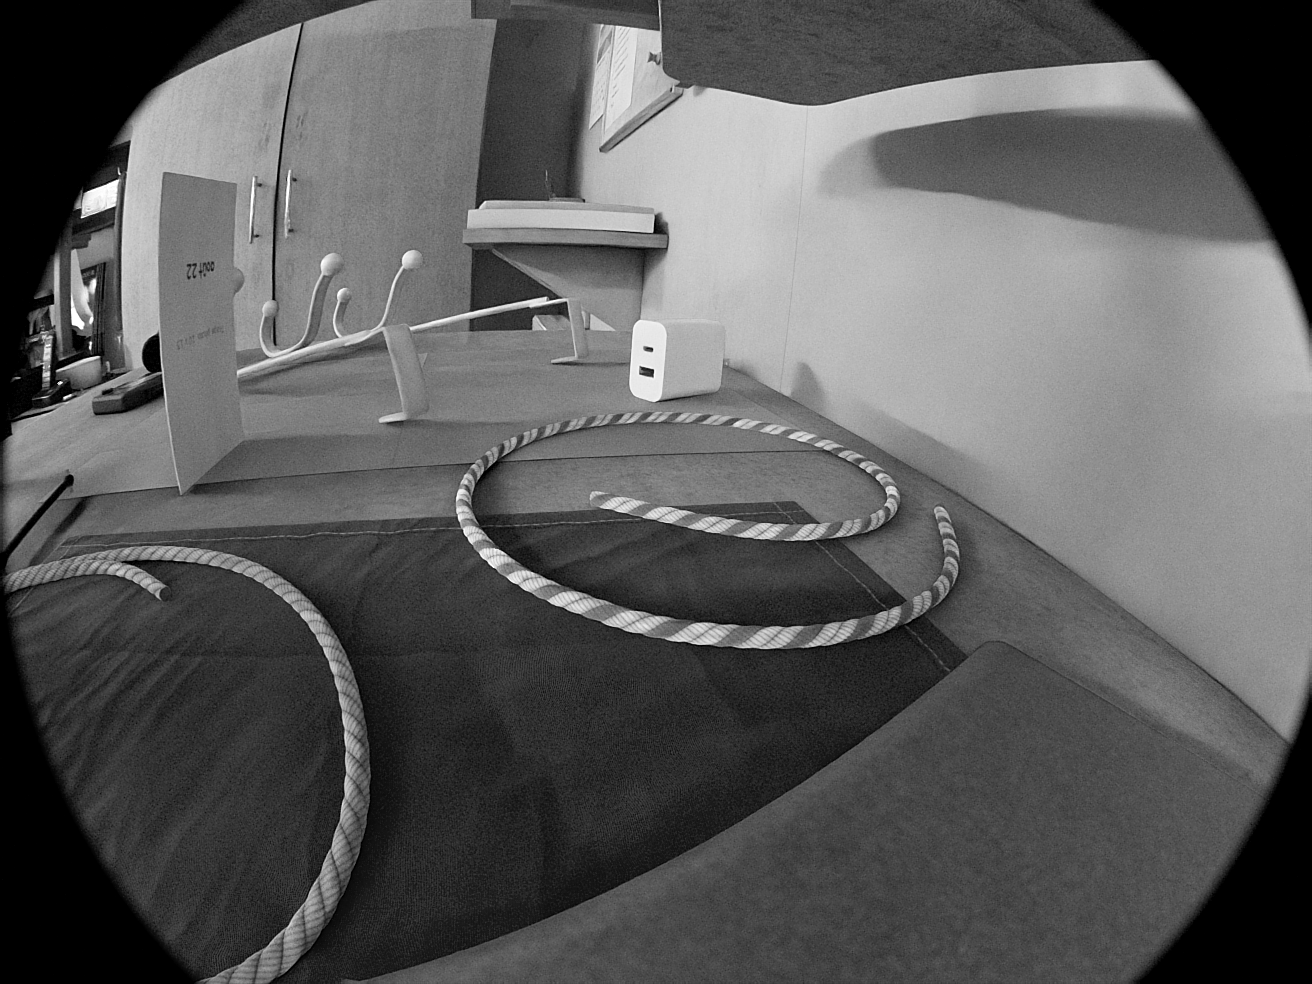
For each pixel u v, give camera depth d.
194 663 0.104
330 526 0.175
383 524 0.181
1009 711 0.106
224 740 0.087
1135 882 0.060
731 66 0.222
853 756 0.097
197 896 0.055
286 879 0.065
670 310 0.682
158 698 0.091
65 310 0.914
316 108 0.946
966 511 0.236
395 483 0.215
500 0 0.446
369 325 1.223
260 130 0.912
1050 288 0.197
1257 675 0.111
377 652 0.122
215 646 0.112
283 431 0.266
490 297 1.618
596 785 0.097
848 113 0.308
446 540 0.175
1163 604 0.156
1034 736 0.098
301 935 0.054
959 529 0.217
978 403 0.250
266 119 0.905
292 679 0.108
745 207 0.468
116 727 0.079
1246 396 0.117
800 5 0.144
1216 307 0.122
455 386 0.366
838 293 0.354
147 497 0.182
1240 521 0.123
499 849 0.081
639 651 0.134
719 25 0.172
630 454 0.263
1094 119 0.148
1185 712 0.111
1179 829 0.067
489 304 1.626
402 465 0.232
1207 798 0.072
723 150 0.498
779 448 0.289
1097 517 0.187
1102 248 0.166
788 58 0.201
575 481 0.230
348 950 0.057
